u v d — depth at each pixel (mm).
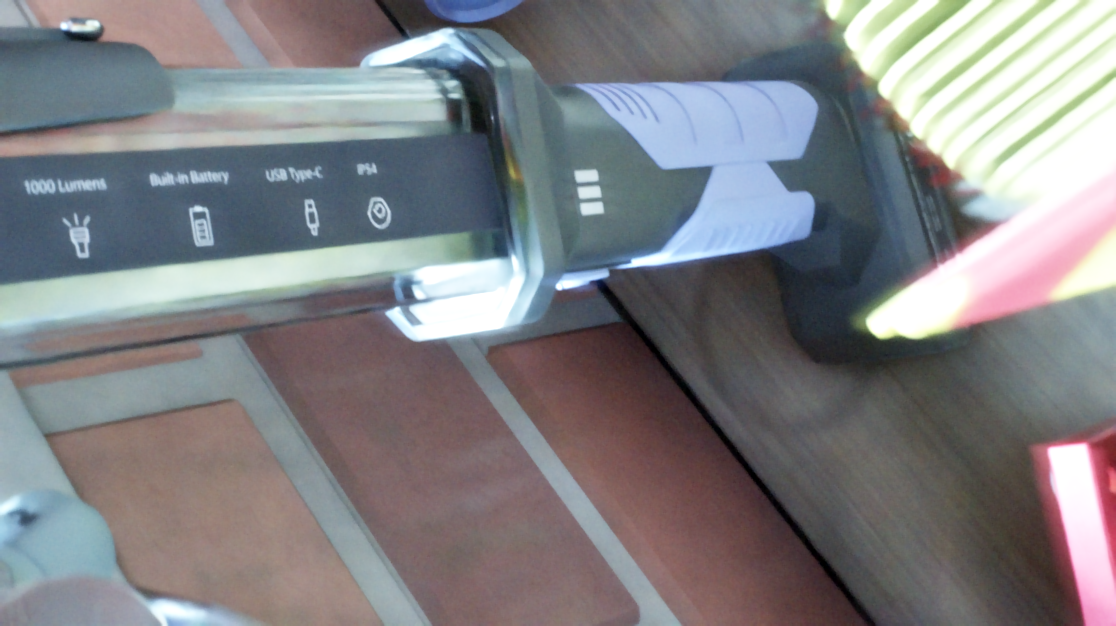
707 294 521
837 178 427
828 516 500
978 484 465
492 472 470
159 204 268
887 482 485
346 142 300
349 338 479
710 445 536
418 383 481
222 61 549
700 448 532
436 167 317
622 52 533
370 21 616
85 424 407
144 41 533
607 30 536
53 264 252
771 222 405
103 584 117
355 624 402
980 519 466
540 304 332
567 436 500
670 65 521
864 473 490
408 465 453
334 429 448
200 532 397
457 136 322
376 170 305
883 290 446
